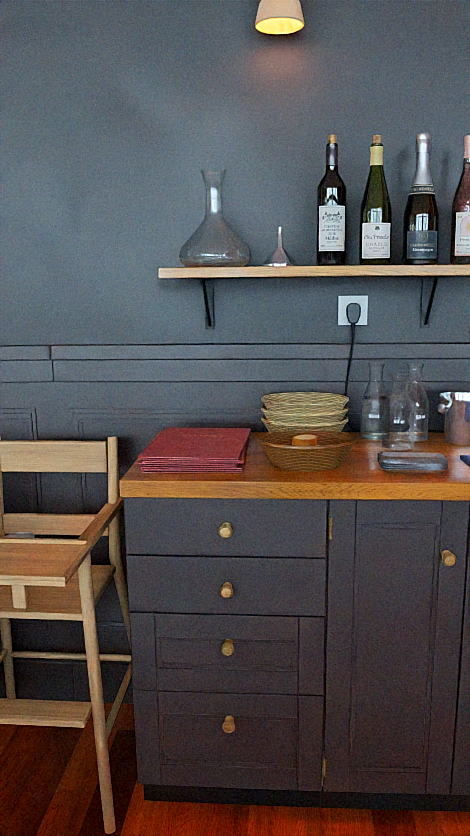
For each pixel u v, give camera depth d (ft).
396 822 5.774
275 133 6.288
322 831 5.696
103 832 5.708
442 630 5.327
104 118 6.366
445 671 5.393
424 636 5.372
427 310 6.326
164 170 6.421
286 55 6.149
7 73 6.346
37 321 6.784
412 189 5.806
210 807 5.983
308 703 5.530
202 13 6.129
